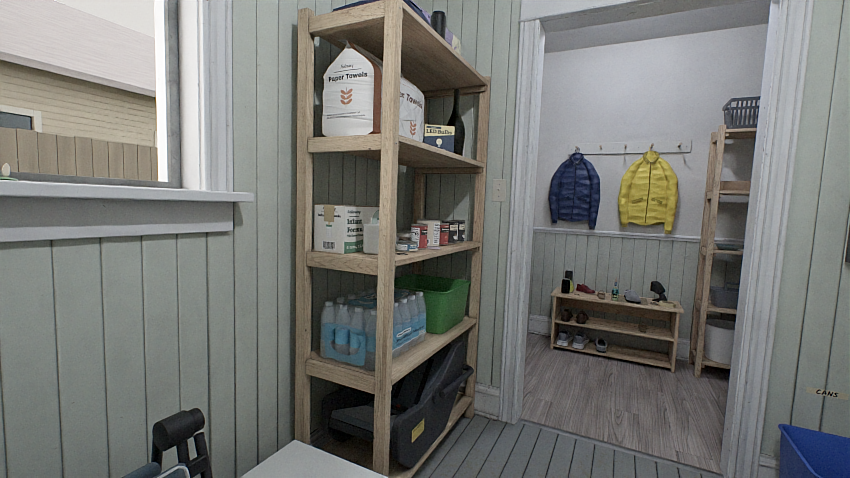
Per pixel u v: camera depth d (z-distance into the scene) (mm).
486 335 2105
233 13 1178
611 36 2991
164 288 1057
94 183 969
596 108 3215
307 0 1434
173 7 1102
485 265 2083
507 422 2066
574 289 3304
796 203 1503
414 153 1516
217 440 1234
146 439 1046
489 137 2029
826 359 1492
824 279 1480
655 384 2587
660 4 1679
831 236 1464
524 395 2368
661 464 1767
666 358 2937
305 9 1313
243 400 1311
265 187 1327
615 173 3182
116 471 985
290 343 1483
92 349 921
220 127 1149
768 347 1551
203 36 1081
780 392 1560
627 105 3113
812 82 1461
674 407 2290
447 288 2053
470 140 2077
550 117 3381
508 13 1946
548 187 3425
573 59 3269
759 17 2622
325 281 1634
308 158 1364
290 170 1421
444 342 1671
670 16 2653
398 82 1196
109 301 945
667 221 2965
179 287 1094
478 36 2022
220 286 1205
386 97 1193
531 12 1875
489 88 1944
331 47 1566
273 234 1373
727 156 2847
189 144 1129
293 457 1267
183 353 1117
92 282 912
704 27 2791
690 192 2961
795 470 1356
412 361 1451
